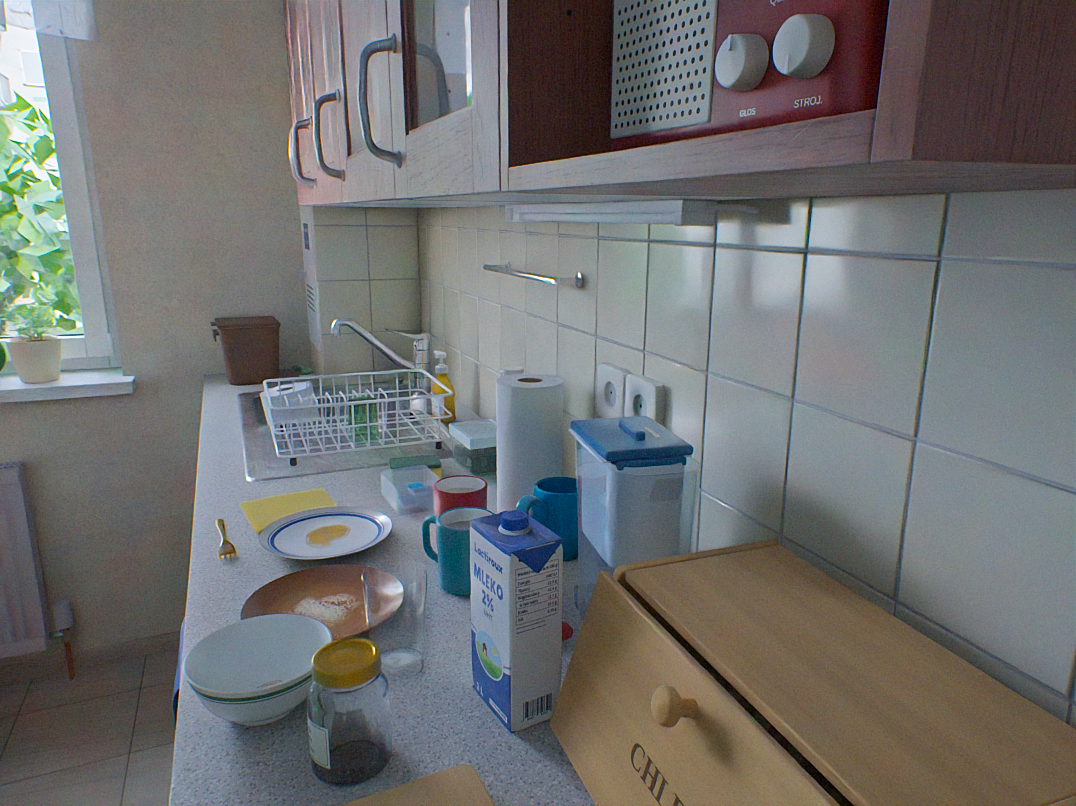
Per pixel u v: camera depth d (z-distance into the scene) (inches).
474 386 72.08
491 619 29.23
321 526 47.45
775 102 16.46
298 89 72.15
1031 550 22.33
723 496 36.12
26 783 76.29
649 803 22.43
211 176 88.52
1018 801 17.24
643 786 22.85
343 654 26.69
